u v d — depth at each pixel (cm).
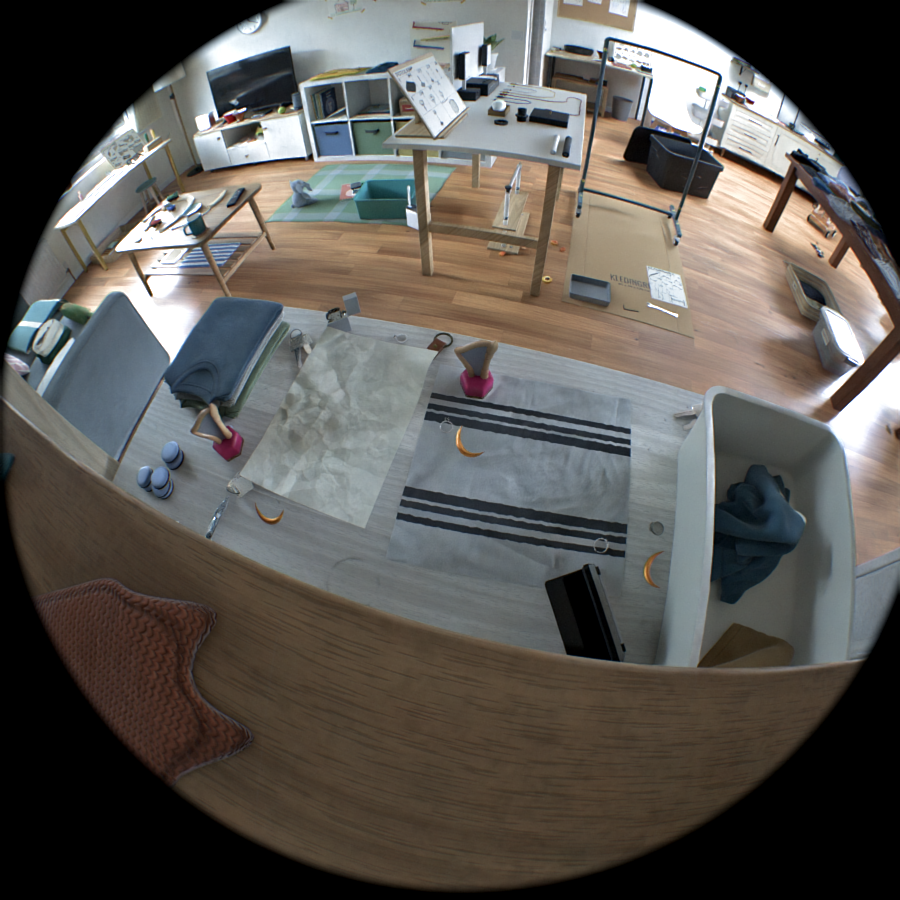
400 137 122.3
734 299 191.8
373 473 55.9
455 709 6.3
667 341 173.1
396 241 205.8
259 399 61.9
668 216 226.0
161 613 6.4
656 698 6.2
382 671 6.7
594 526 52.2
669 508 53.2
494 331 173.2
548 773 5.6
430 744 5.9
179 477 55.0
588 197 234.4
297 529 51.9
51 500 7.8
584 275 192.5
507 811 5.2
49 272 187.3
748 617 44.1
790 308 193.6
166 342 175.7
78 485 8.2
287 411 60.7
